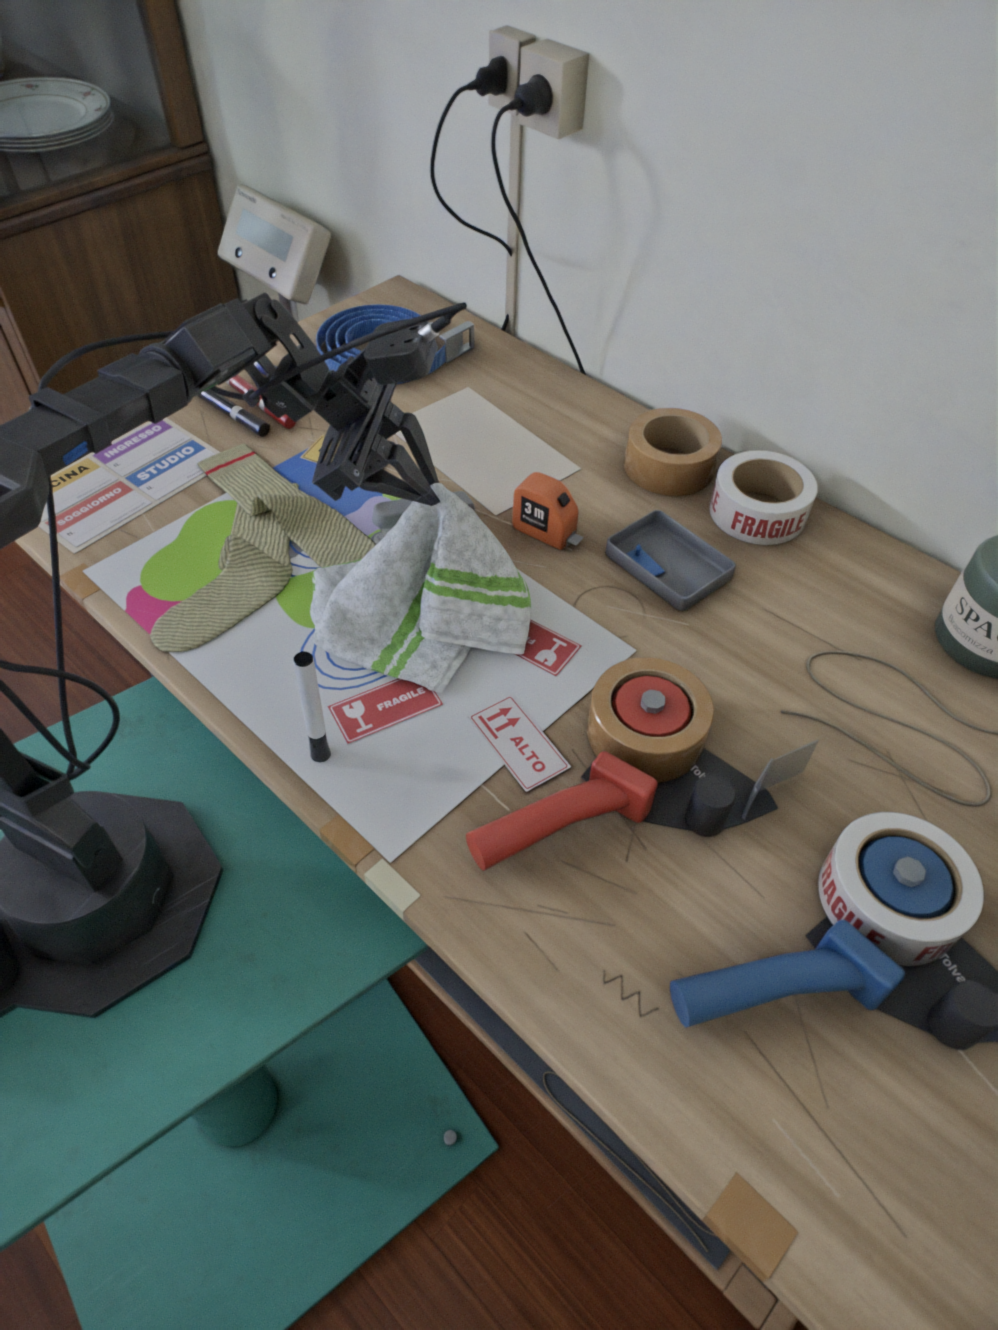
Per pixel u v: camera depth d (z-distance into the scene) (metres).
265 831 0.895
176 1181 1.303
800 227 0.964
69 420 0.607
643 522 1.052
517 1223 1.285
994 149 0.809
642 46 0.980
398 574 0.904
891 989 0.679
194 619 0.959
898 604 0.993
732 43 0.914
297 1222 1.273
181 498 1.089
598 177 1.104
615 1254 1.265
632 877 0.785
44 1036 0.772
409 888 0.775
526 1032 0.703
